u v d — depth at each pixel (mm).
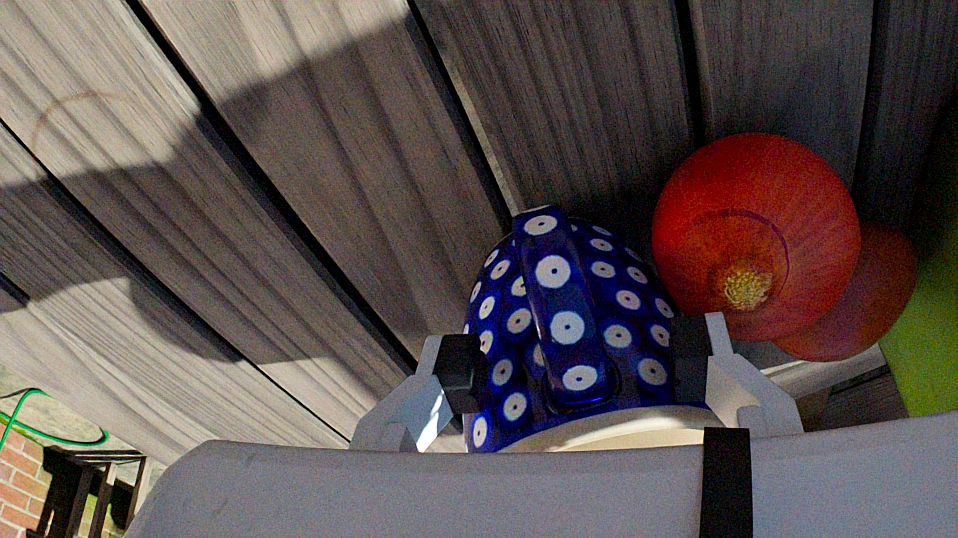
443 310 245
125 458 2000
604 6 151
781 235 134
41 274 211
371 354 264
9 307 225
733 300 137
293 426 316
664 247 164
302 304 234
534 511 95
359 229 207
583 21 154
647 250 227
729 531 77
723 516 80
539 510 95
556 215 143
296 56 156
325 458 119
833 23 154
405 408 138
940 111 182
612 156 191
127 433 318
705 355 124
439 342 155
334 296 232
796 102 177
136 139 169
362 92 167
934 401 223
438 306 243
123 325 240
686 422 133
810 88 172
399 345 276
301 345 256
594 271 171
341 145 180
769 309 139
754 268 133
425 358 151
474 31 155
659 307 165
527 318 165
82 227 195
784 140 153
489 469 106
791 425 100
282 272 220
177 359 261
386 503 105
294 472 116
